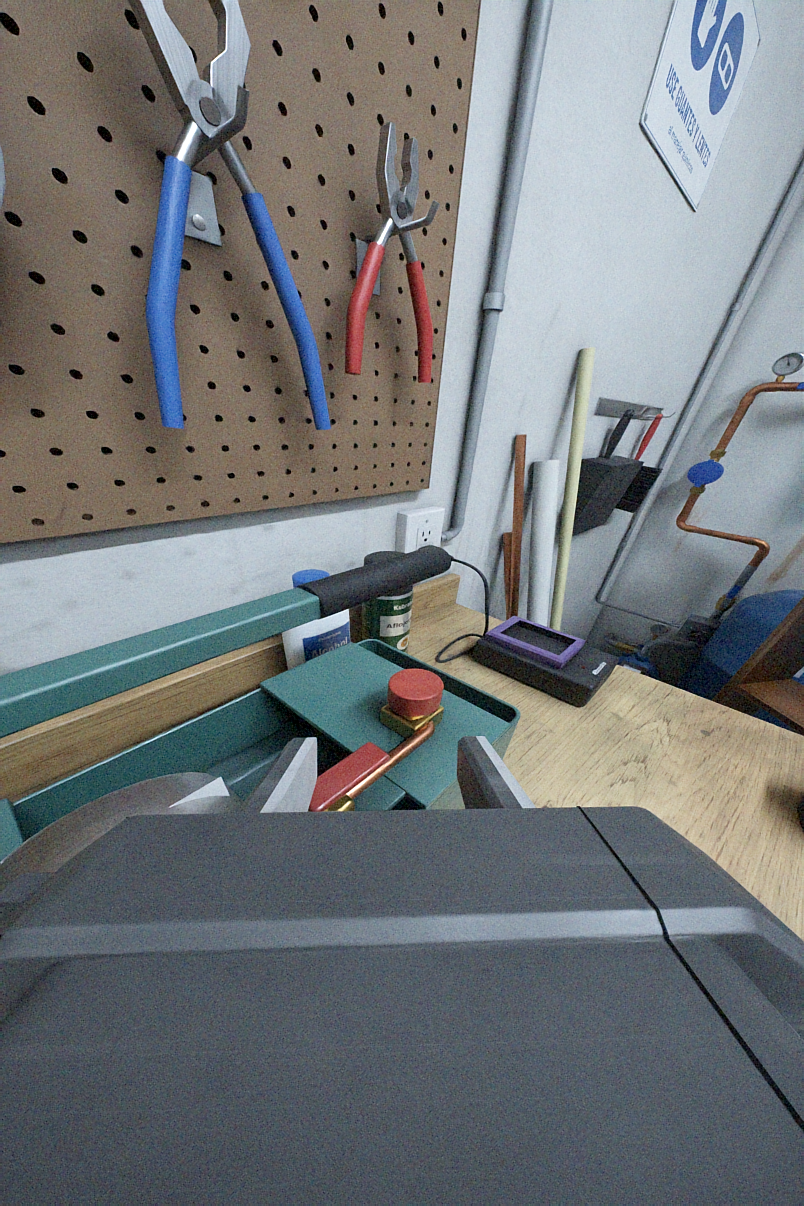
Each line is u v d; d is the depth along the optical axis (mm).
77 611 300
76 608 299
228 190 231
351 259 296
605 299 579
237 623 187
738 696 914
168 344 219
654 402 928
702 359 1013
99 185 198
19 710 136
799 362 1000
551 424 650
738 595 1381
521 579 901
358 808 204
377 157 253
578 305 542
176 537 324
